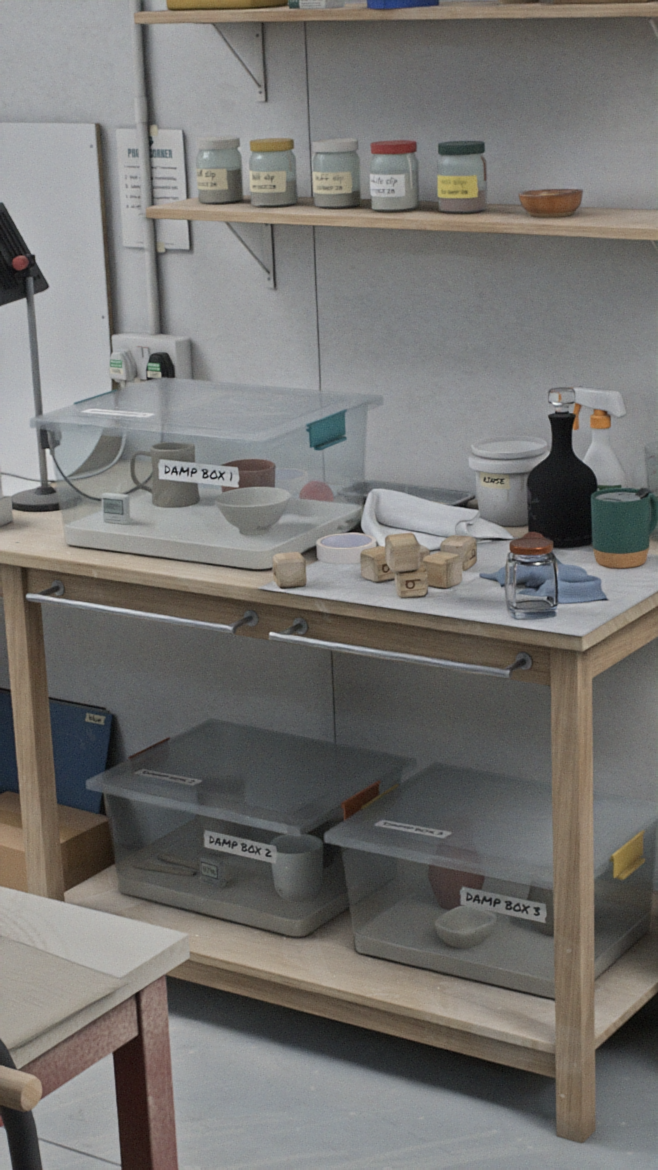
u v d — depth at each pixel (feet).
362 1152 11.035
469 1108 11.400
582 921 10.711
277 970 11.885
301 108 12.621
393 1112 11.393
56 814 12.597
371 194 11.949
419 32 12.091
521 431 12.382
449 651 10.749
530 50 11.762
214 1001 12.651
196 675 14.113
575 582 10.801
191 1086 11.733
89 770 14.602
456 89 12.058
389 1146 11.078
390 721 13.380
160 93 13.121
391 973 11.796
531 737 12.863
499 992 11.537
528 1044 11.073
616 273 11.823
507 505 12.004
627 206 11.690
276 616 11.266
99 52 13.285
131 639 14.332
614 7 10.733
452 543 11.229
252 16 11.855
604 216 11.409
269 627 11.308
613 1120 11.226
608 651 10.682
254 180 12.299
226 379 13.393
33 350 12.688
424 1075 11.744
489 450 12.252
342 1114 11.395
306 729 13.744
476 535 11.684
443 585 10.941
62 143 13.510
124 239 13.507
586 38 11.572
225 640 13.912
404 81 12.218
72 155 13.492
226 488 12.059
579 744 10.449
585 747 10.507
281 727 13.847
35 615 12.237
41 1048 6.348
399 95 12.257
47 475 12.908
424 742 13.284
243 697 13.951
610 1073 11.682
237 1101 11.564
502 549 11.608
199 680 14.110
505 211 11.757
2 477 13.575
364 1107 11.453
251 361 13.259
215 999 12.674
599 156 11.703
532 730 12.847
